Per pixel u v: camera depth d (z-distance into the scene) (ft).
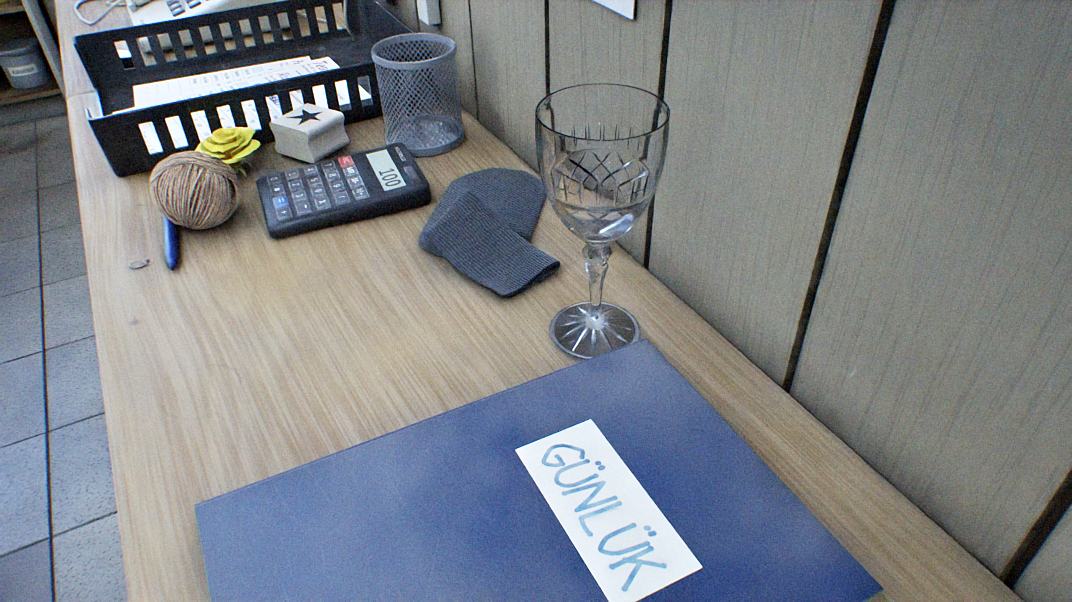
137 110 2.300
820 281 1.425
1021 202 1.029
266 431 1.545
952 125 1.083
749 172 1.503
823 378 1.505
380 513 1.296
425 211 2.205
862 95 1.215
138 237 2.128
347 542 1.252
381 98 2.481
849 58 1.204
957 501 1.299
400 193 2.172
